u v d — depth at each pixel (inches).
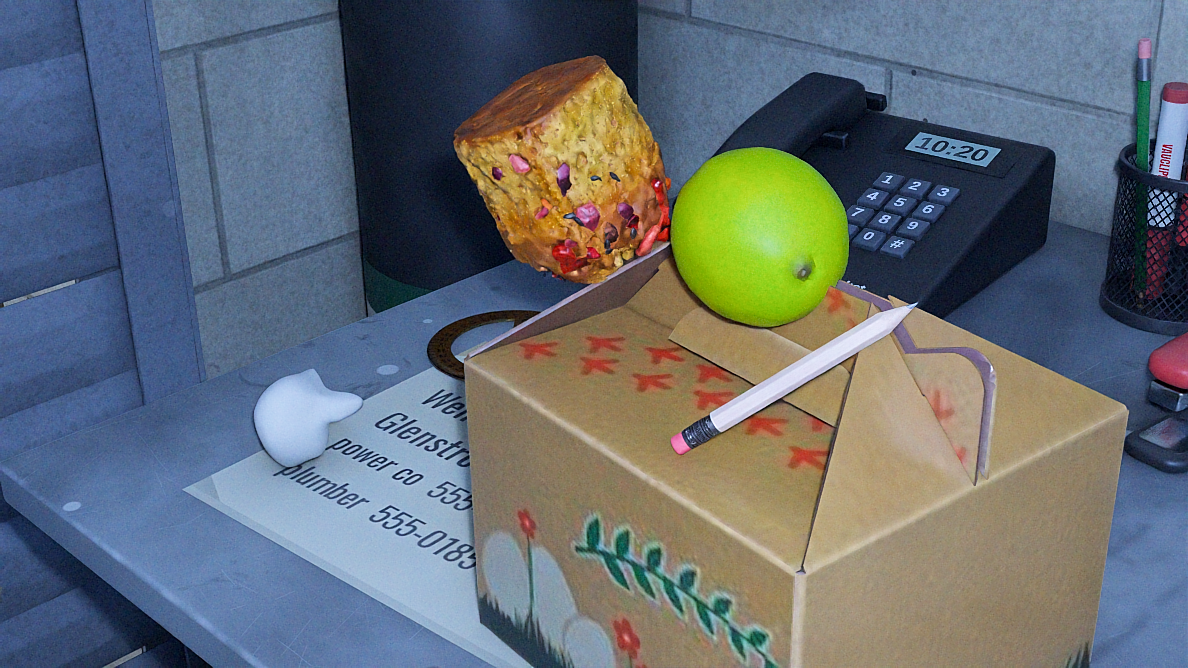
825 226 21.61
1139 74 34.66
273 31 50.57
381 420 33.41
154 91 44.29
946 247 37.50
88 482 31.35
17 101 42.69
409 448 32.31
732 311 22.21
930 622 21.28
